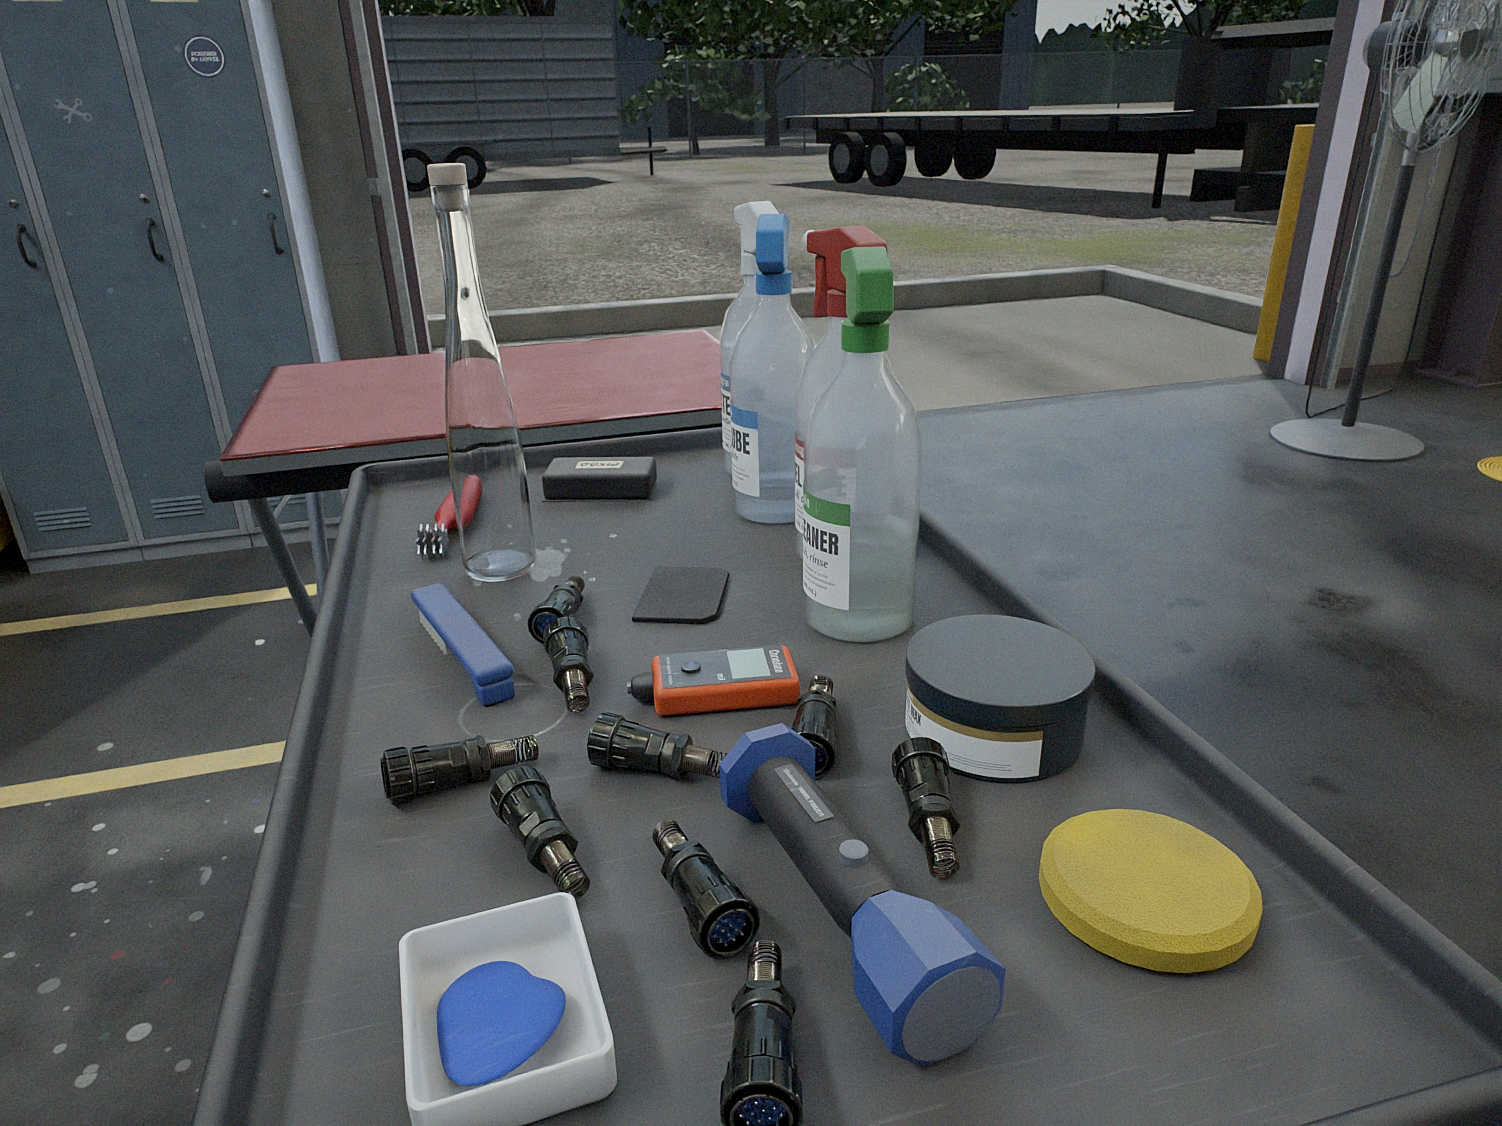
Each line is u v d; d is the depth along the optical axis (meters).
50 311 2.763
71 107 2.604
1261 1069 0.432
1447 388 4.420
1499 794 1.907
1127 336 5.541
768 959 0.469
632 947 0.502
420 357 1.808
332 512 3.168
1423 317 4.565
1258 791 0.562
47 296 2.748
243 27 2.632
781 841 0.534
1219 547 2.961
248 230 2.811
